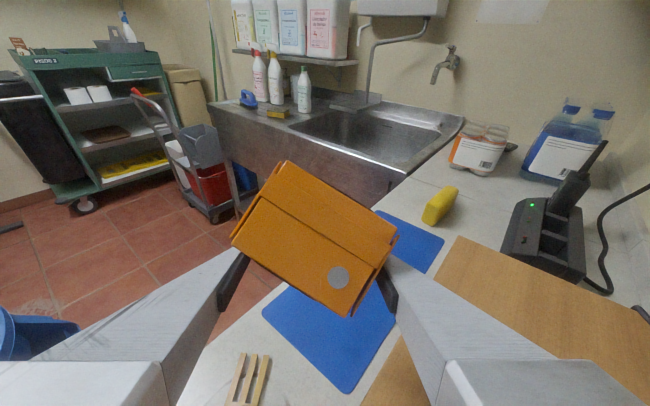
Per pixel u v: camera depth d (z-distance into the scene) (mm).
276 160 1180
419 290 72
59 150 1671
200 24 2005
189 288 69
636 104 788
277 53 1256
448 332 55
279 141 1101
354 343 339
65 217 1914
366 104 1200
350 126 1396
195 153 1849
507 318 300
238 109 1306
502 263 373
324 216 79
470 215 593
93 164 2196
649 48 728
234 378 295
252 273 1544
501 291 332
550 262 408
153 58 1831
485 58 973
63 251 1633
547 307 315
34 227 1810
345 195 81
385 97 1298
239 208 1753
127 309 59
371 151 1376
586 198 677
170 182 2390
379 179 846
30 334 612
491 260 378
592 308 316
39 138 1593
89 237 1747
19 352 550
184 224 1896
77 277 1472
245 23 1447
